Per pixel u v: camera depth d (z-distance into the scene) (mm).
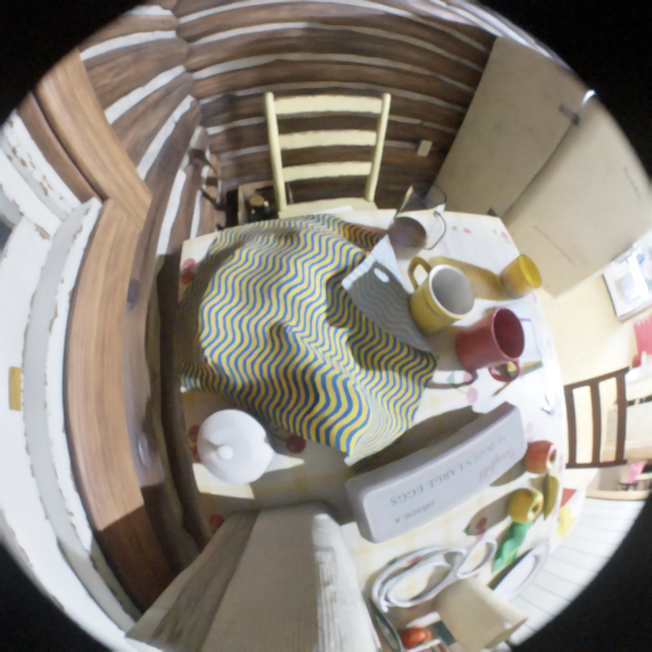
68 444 120
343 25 283
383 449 291
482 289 381
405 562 243
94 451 144
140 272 350
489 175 738
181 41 208
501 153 592
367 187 754
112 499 138
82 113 76
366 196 792
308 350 276
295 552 155
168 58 214
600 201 246
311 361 264
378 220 417
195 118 565
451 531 257
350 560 210
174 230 526
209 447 235
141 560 122
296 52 431
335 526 220
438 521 266
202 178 768
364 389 309
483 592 138
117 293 234
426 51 349
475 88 483
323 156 1044
